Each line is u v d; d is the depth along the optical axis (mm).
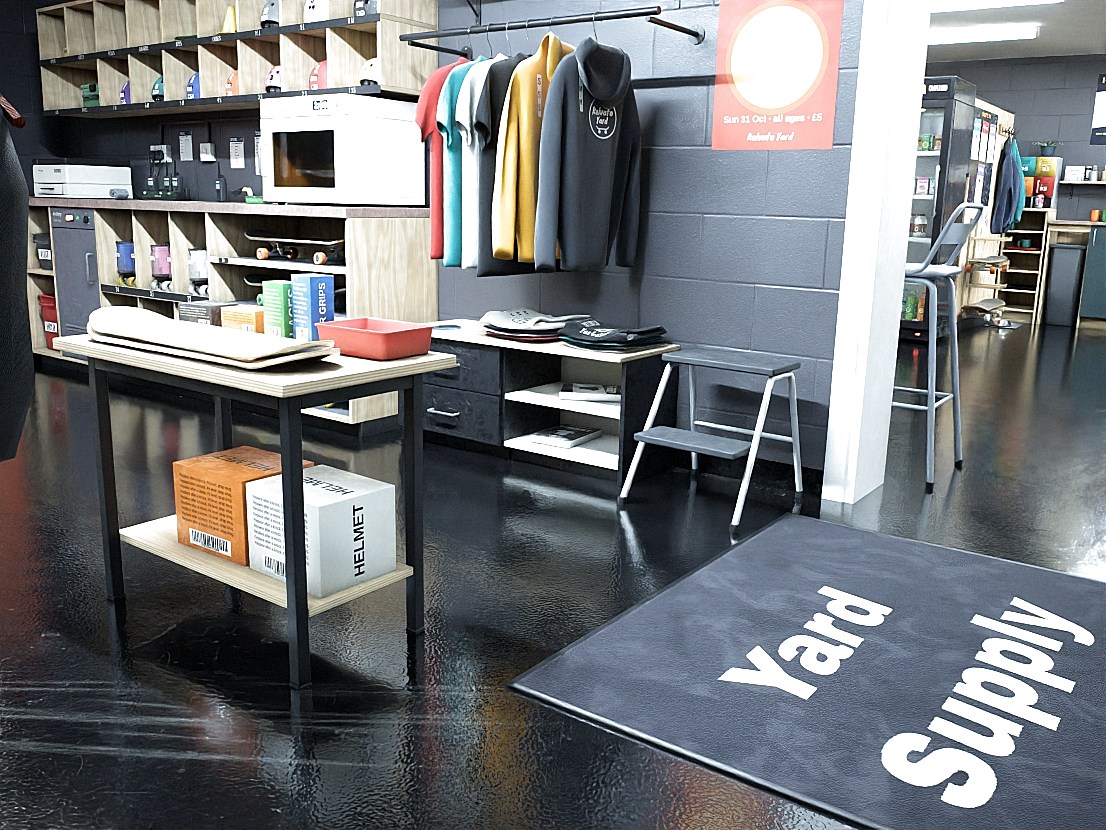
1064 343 7181
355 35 3864
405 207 4008
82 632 2076
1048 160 8265
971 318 7913
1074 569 2593
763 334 3232
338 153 3614
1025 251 8347
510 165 3042
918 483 3381
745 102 3134
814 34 2966
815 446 3187
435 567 2501
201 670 1926
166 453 3521
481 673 1947
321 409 3946
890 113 2864
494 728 1745
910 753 1680
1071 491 3328
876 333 3061
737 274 3252
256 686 1870
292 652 1850
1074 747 1707
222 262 4107
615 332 3202
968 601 2345
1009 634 2165
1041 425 4361
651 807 1526
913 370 5775
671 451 3490
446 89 3140
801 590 2391
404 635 2107
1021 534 2868
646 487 3254
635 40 3334
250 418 4105
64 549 2553
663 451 3440
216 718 1751
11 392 439
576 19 3079
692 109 3250
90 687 1846
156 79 4699
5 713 1743
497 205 3061
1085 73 8222
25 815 1459
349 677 1916
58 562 2463
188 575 2404
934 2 6280
